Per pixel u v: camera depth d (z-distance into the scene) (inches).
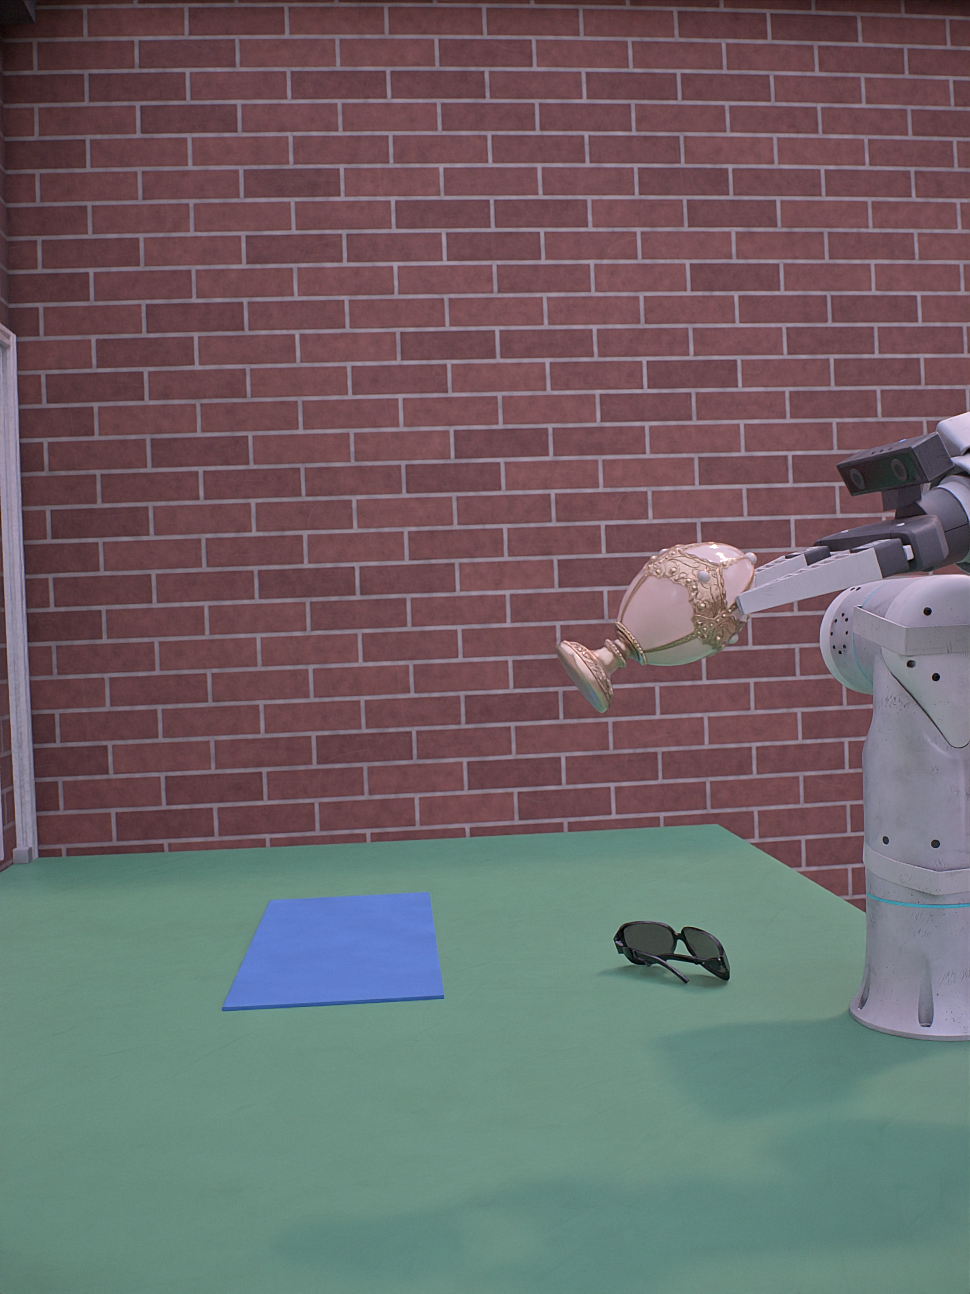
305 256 108.28
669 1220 31.42
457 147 109.47
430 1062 43.94
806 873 113.56
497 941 60.59
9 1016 50.86
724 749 112.63
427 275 109.37
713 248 111.91
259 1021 49.32
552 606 110.88
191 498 107.60
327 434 108.69
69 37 105.96
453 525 109.90
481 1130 37.74
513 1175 34.49
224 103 107.38
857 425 113.48
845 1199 32.05
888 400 113.74
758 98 112.15
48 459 106.33
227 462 107.86
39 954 61.00
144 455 107.14
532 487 110.55
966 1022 43.73
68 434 106.47
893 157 113.51
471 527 110.06
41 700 106.55
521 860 81.19
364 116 108.62
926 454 35.05
